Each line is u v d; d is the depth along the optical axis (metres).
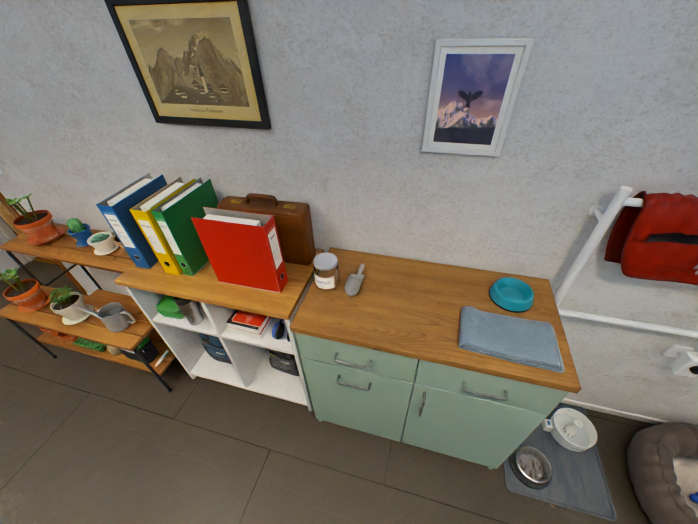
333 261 1.137
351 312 1.121
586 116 0.858
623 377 1.477
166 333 1.622
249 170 1.278
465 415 1.178
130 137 1.332
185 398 1.812
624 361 1.409
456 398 1.116
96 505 1.438
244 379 1.716
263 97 1.045
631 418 1.642
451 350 0.989
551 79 0.826
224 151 1.250
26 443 1.653
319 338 1.100
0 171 1.721
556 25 0.757
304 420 1.696
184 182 1.418
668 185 0.913
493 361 0.955
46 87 1.280
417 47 0.859
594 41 0.757
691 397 1.443
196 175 1.371
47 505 1.444
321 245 1.444
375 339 1.030
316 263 1.130
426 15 0.810
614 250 1.030
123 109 1.249
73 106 1.306
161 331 1.587
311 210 1.327
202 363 1.893
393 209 1.215
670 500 1.240
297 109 1.061
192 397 1.816
